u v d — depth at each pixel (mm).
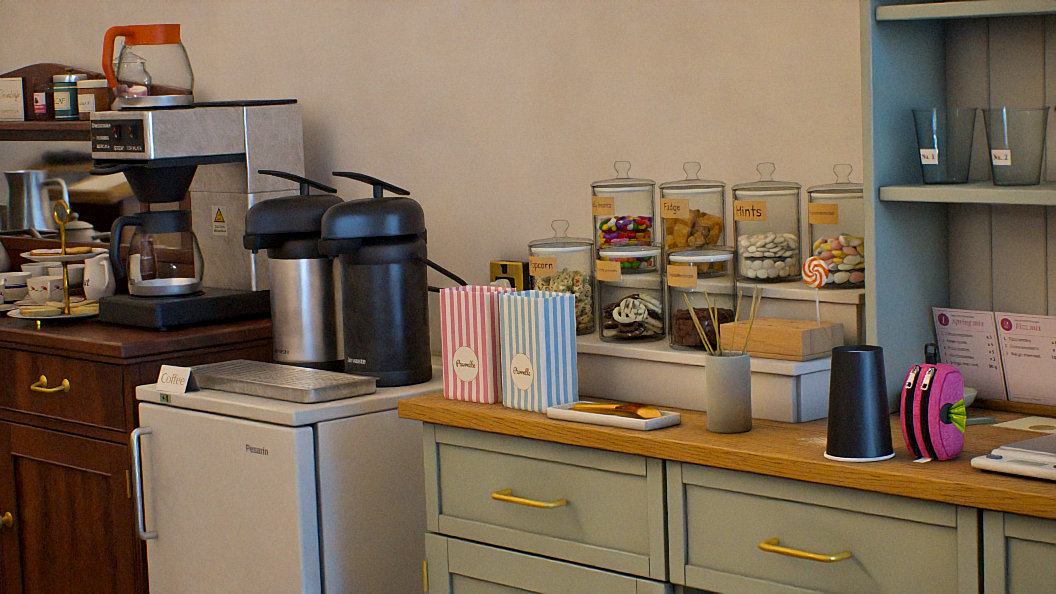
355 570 3590
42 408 4135
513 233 3890
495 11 3864
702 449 2859
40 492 4187
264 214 3826
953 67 3072
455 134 3982
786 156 3389
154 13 4693
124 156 4020
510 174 3879
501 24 3856
